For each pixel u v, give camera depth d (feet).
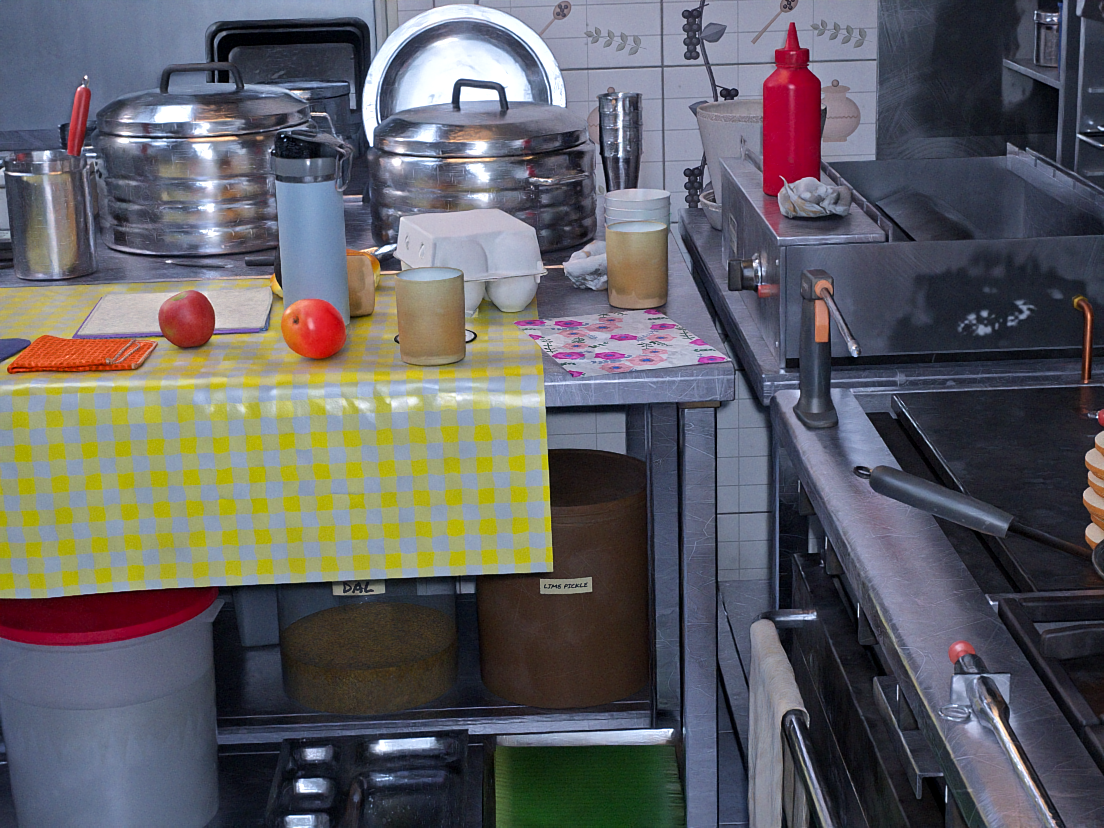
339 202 7.796
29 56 13.145
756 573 11.908
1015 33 10.921
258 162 9.682
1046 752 4.454
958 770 4.446
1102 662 5.208
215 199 9.639
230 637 11.111
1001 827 4.143
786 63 8.300
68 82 13.199
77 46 13.135
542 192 9.447
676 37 11.012
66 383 7.381
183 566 7.493
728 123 10.199
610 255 8.349
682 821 8.769
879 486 5.261
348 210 10.875
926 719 4.770
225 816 9.044
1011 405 7.162
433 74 10.972
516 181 9.372
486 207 9.378
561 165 9.484
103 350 7.774
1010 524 5.150
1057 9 10.418
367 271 8.249
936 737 4.662
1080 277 7.677
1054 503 6.106
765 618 7.303
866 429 6.917
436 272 7.662
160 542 7.462
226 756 9.645
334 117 11.705
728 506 11.785
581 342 7.812
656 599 9.510
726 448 11.684
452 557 7.504
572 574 9.849
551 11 10.953
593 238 9.897
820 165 8.462
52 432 7.331
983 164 9.580
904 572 5.566
